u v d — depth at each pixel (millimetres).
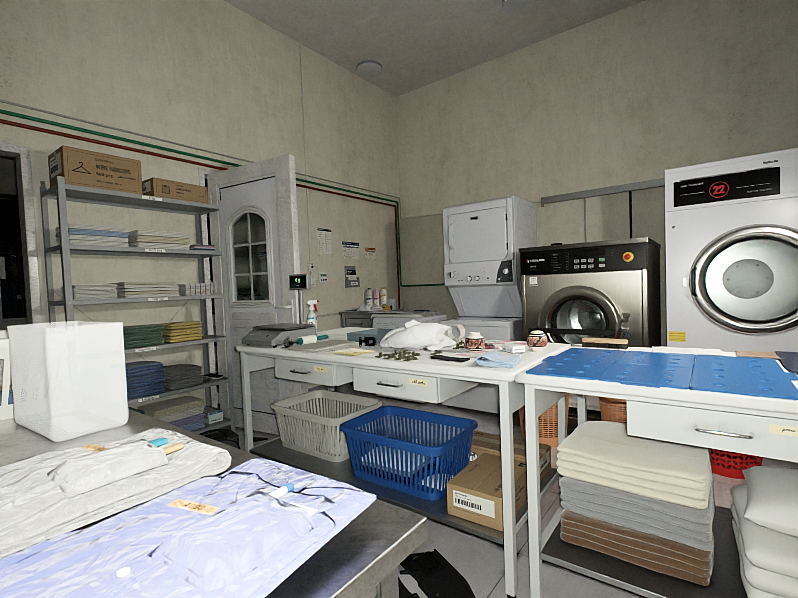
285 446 2511
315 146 4581
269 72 4110
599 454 1421
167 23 3340
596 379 1298
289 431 2621
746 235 2592
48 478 579
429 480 1805
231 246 3491
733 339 2686
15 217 5413
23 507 512
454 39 4458
